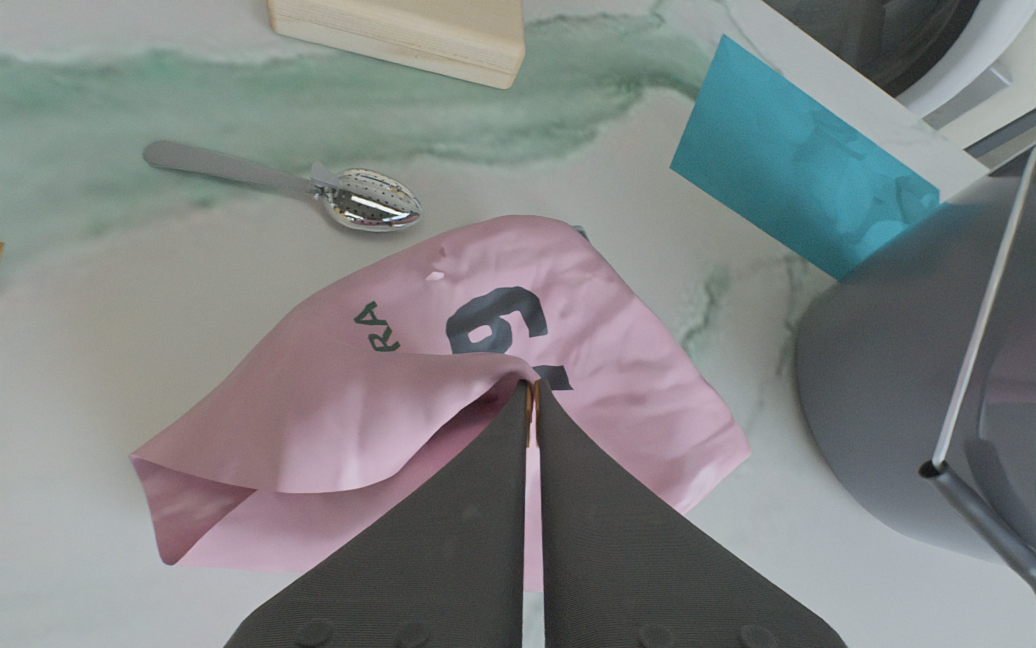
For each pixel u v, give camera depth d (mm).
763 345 384
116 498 223
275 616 67
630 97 431
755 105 488
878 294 311
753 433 352
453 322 243
